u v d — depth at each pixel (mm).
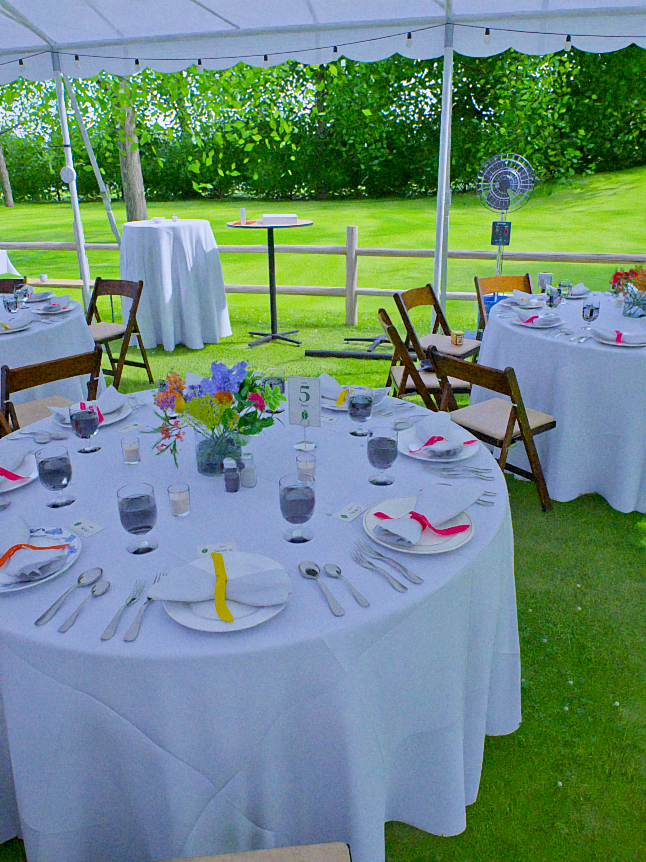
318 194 29865
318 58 4563
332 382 2320
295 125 28294
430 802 1538
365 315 7024
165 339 5754
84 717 1178
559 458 3093
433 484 1558
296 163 28020
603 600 2422
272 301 5895
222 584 1223
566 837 1570
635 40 4051
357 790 1261
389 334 3228
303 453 1877
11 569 1253
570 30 4118
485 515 1534
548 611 2375
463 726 1535
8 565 1311
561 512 3049
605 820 1609
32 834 1277
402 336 6177
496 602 1484
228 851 1285
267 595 1192
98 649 1124
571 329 3219
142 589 1272
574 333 3143
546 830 1588
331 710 1185
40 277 6632
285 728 1232
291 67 27780
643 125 26022
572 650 2186
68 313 3721
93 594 1249
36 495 1655
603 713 1930
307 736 1234
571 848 1543
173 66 4827
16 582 1276
